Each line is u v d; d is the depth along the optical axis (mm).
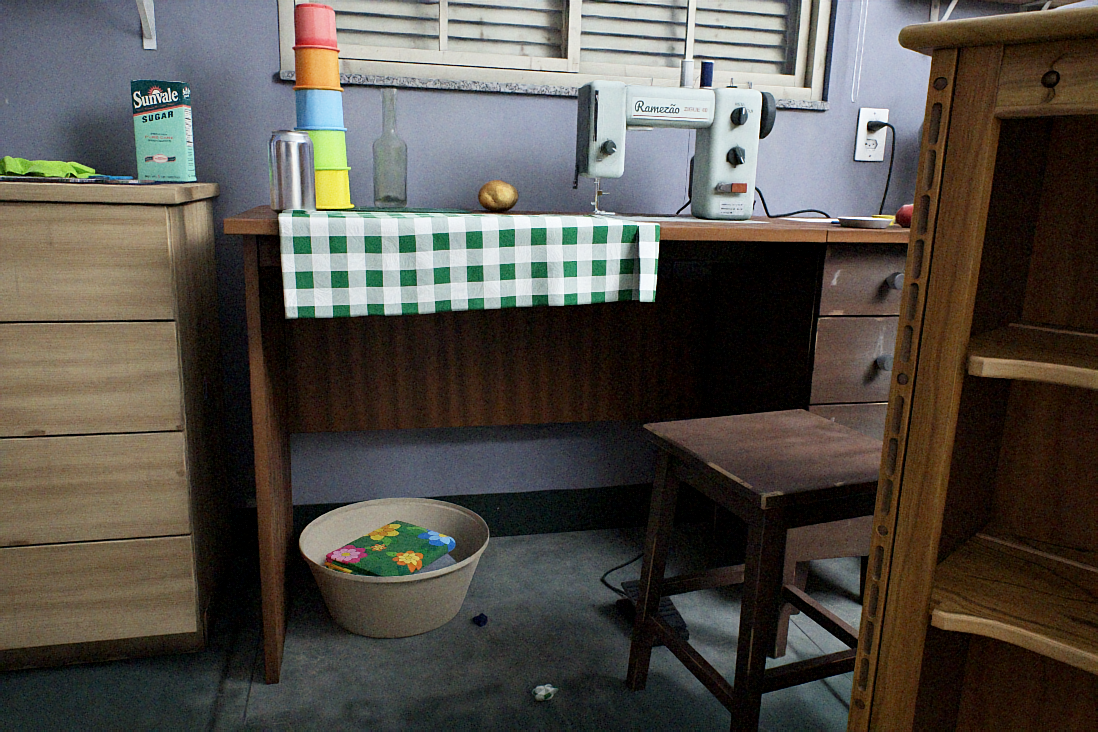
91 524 1293
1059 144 910
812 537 1534
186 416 1316
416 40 1733
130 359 1251
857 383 1481
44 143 1539
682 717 1304
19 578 1286
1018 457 984
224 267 1661
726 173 1534
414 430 1830
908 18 1884
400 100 1668
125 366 1252
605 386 1827
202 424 1453
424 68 1686
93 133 1554
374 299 1207
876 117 1912
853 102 1855
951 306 745
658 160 1822
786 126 1874
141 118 1457
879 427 1514
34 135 1532
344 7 1679
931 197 744
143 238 1218
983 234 736
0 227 1171
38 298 1203
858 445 1205
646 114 1478
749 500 1032
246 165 1628
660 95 1477
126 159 1576
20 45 1495
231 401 1724
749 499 1031
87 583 1312
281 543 1465
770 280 1590
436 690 1353
